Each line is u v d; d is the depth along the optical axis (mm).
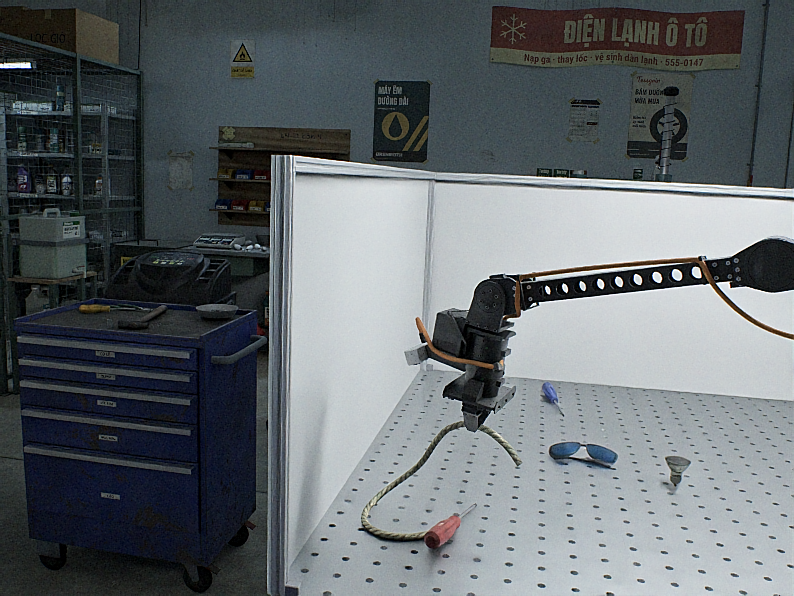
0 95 5675
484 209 2150
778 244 884
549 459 1558
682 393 2106
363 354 1469
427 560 1120
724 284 2053
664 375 2126
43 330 2319
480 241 2168
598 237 2100
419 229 2047
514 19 5180
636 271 1004
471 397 1117
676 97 5067
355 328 1386
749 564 1136
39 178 5846
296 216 1000
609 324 2134
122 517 2381
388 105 5438
